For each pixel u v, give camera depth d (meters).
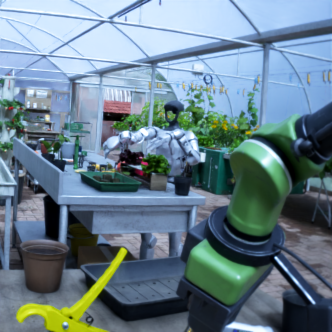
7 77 5.487
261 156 0.312
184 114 9.905
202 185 7.819
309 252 4.120
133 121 11.970
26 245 1.044
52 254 0.966
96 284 0.741
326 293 3.015
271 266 0.395
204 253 0.350
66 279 1.087
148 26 4.014
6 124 5.507
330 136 0.279
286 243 4.454
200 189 7.845
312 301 0.311
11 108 5.380
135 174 2.591
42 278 0.976
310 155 0.289
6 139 5.548
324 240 4.585
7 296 0.947
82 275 1.124
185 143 2.741
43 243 1.070
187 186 2.116
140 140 2.828
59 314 0.715
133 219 2.089
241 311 0.932
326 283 0.303
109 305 0.928
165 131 2.949
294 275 0.327
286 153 0.312
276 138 0.313
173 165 2.895
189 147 2.691
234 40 4.282
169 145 2.685
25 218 4.925
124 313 0.864
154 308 0.884
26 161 2.937
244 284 0.331
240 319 0.890
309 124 0.293
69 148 3.352
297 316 0.777
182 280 0.368
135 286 1.066
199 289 0.359
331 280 3.296
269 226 0.340
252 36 4.520
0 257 2.902
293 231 5.005
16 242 3.999
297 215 5.934
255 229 0.339
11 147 5.484
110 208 2.015
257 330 0.760
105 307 0.936
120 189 2.111
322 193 8.039
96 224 2.039
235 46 4.894
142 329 0.838
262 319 0.887
